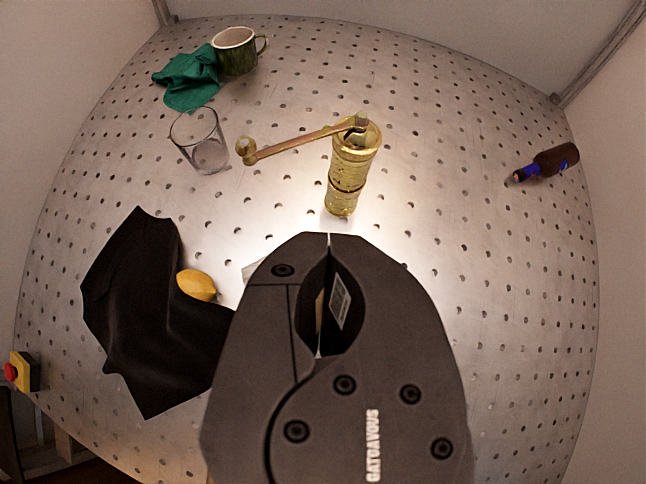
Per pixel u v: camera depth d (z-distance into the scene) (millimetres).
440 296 393
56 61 291
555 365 362
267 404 52
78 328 342
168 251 388
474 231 426
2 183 261
